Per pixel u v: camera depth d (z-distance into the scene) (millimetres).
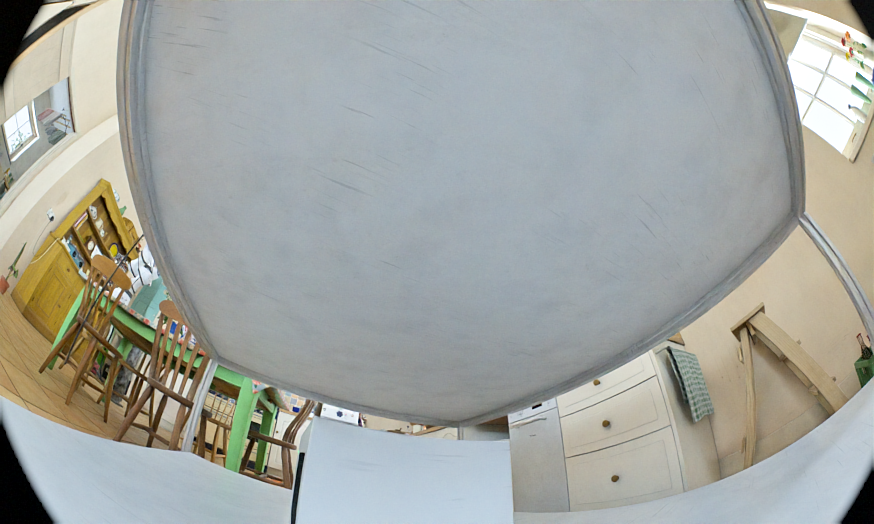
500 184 316
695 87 194
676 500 272
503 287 452
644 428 764
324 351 665
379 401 999
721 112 204
